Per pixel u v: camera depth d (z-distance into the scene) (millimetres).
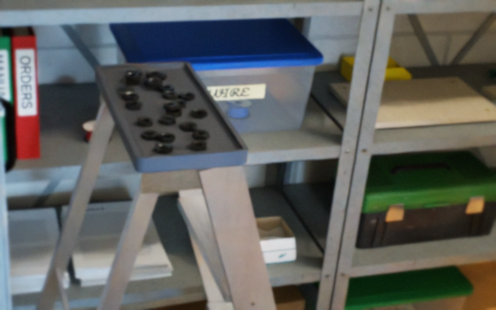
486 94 2480
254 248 1527
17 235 2288
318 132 2202
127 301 2198
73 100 2259
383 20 2004
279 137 2163
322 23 2480
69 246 1828
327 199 2652
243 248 1521
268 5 1910
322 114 2294
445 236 2494
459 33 2626
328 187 2715
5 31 1871
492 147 2877
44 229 2321
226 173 1442
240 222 1494
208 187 1445
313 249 2416
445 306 2884
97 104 2249
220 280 1616
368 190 2364
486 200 2464
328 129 2221
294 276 2312
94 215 2397
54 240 2281
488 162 2904
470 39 2640
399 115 2268
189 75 1689
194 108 1568
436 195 2405
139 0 1868
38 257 2212
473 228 2500
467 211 2457
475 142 2260
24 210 2393
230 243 1509
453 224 2478
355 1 1967
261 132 2179
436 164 2481
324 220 2548
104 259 2225
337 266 2336
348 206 2242
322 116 2284
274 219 2413
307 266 2344
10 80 1879
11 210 2474
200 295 2055
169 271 2259
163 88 1613
